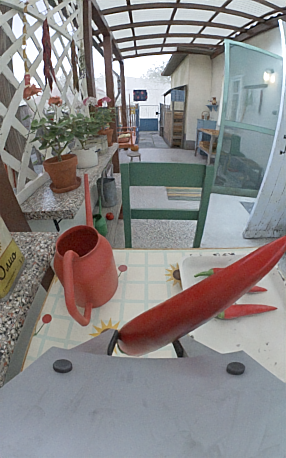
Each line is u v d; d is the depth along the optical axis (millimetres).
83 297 297
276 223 1435
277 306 293
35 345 258
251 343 244
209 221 1794
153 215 770
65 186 682
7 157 529
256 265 53
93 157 919
